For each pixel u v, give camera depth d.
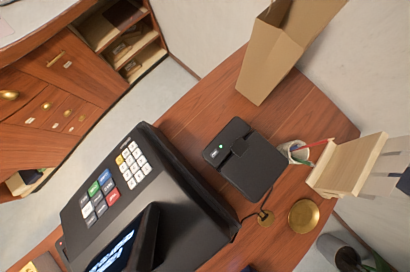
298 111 0.438
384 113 0.334
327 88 0.437
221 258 0.375
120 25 0.910
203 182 0.353
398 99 0.295
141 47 1.156
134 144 0.286
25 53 0.611
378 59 0.274
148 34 1.180
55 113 0.925
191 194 0.260
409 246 0.673
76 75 0.869
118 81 1.226
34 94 0.746
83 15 0.925
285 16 0.295
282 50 0.224
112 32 0.907
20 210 1.319
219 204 0.302
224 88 0.460
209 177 0.416
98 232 0.242
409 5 0.219
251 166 0.286
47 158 1.122
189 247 0.227
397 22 0.232
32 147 0.950
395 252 0.815
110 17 0.935
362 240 1.047
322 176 0.377
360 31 0.264
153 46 1.446
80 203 0.270
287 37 0.197
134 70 1.373
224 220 0.295
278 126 0.433
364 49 0.279
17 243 1.262
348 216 0.954
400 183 0.407
